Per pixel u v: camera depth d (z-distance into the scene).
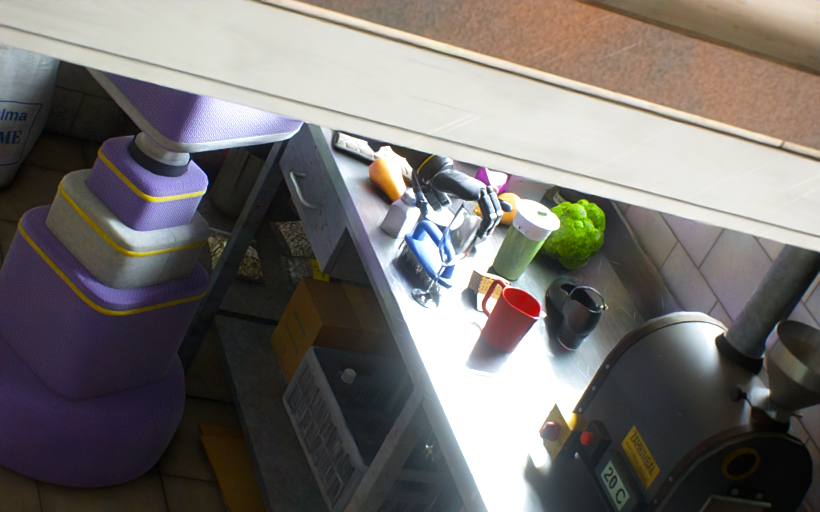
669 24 0.838
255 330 4.223
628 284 3.676
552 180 0.913
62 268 3.651
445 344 3.179
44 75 4.426
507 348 3.236
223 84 0.825
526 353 3.279
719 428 2.738
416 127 0.869
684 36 0.837
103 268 3.632
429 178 2.943
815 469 3.085
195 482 3.977
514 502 2.858
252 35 0.813
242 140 3.507
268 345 4.194
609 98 0.895
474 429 2.987
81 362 3.678
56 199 3.705
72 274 3.636
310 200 3.764
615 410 2.923
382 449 3.227
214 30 0.806
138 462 3.848
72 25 0.785
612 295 3.634
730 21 0.885
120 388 3.823
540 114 0.885
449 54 0.852
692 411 2.782
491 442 2.977
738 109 0.873
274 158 3.961
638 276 3.650
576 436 2.999
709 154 0.930
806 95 0.880
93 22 0.787
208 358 4.401
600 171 0.918
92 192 3.679
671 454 2.768
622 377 2.925
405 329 3.179
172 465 3.991
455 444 2.940
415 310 3.234
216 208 4.614
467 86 0.862
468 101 0.868
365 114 0.856
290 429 3.951
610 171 0.919
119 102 3.433
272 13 0.809
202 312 4.171
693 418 2.772
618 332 3.509
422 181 2.976
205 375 4.336
